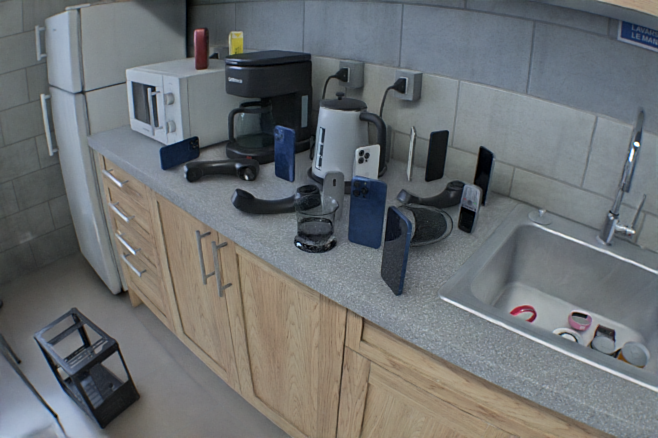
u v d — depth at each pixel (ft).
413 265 2.642
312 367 3.226
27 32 5.506
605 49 2.616
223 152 4.417
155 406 4.629
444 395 2.322
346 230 3.023
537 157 3.338
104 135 5.003
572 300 3.027
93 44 4.883
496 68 3.335
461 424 2.297
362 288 2.421
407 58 3.893
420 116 4.016
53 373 4.311
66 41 4.627
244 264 3.383
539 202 3.445
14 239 6.432
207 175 3.778
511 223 3.157
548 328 2.816
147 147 4.552
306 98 4.237
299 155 4.381
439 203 3.340
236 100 4.571
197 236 3.443
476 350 1.947
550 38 2.910
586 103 2.884
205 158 4.247
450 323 2.142
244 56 3.853
